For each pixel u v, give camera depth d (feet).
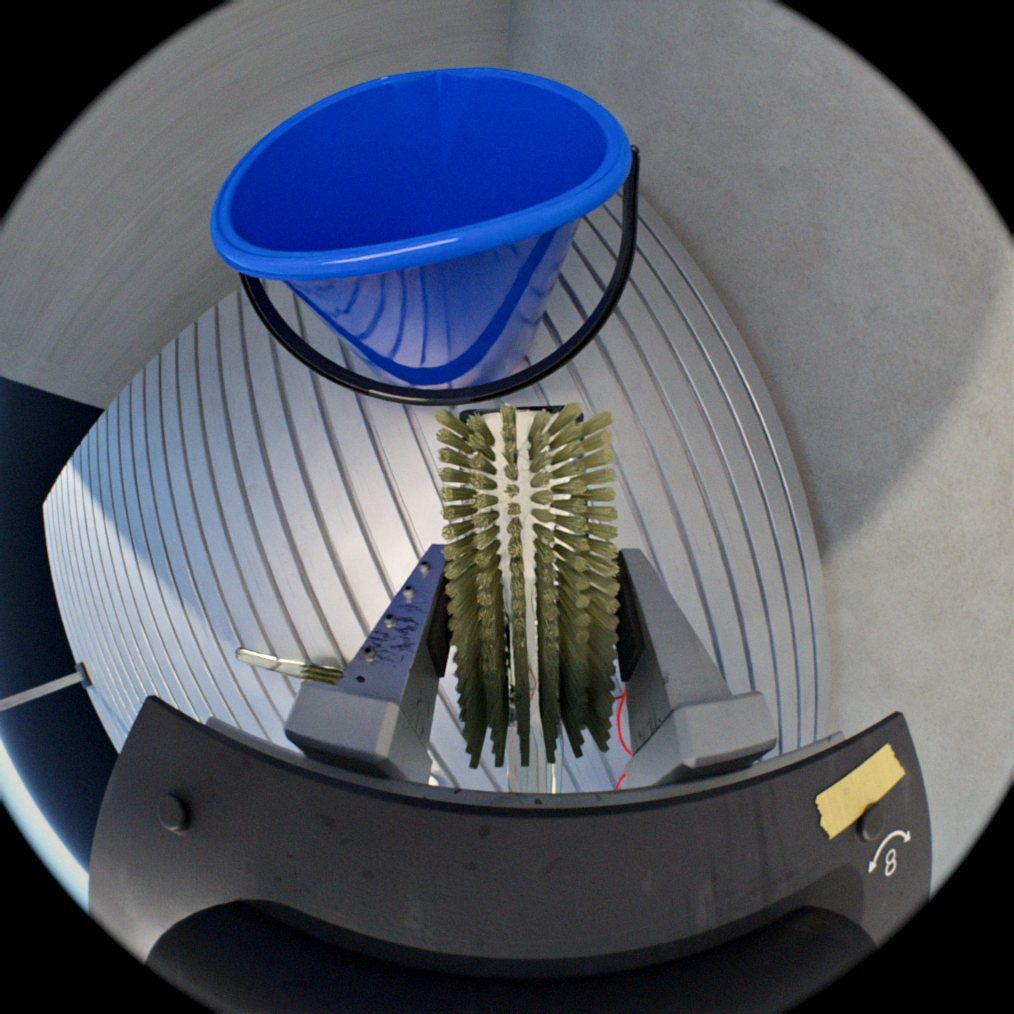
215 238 0.364
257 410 1.228
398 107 0.512
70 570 1.126
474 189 0.898
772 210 0.800
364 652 0.199
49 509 1.117
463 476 0.281
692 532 1.273
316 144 0.507
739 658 1.269
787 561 1.290
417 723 0.201
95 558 1.150
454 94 0.502
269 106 0.885
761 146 0.587
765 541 1.287
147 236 1.229
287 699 1.194
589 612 0.304
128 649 1.160
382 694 0.177
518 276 0.593
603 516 0.258
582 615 0.257
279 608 1.207
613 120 0.400
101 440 1.171
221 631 1.190
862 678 1.146
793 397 1.288
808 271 0.840
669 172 1.138
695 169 0.988
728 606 1.272
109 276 1.201
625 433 1.273
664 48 0.417
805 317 0.993
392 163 0.729
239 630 1.195
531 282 0.652
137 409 1.192
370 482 1.235
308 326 1.241
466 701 0.261
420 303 0.575
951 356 0.362
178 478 1.199
